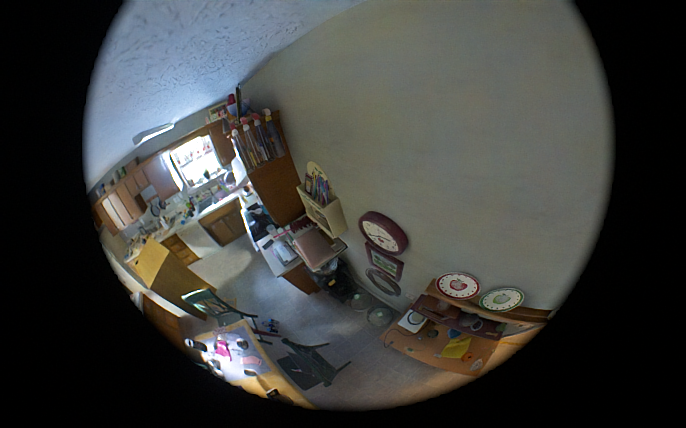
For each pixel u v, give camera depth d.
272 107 0.977
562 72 0.071
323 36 0.418
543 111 0.126
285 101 0.786
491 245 0.268
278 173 1.009
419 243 0.486
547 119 0.123
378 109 0.400
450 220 0.357
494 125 0.212
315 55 0.480
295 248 0.948
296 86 0.645
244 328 0.557
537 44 0.092
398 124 0.376
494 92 0.192
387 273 0.767
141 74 0.121
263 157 0.836
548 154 0.132
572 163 0.084
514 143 0.189
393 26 0.271
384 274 0.834
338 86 0.467
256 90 1.145
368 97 0.407
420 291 0.636
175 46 0.151
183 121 1.880
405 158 0.401
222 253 2.042
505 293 0.209
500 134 0.208
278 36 0.412
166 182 1.519
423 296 0.611
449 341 0.361
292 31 0.407
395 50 0.297
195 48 0.216
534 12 0.066
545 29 0.065
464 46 0.197
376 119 0.419
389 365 0.478
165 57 0.154
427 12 0.209
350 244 1.013
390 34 0.286
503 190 0.226
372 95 0.395
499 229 0.245
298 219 1.120
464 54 0.204
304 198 0.890
